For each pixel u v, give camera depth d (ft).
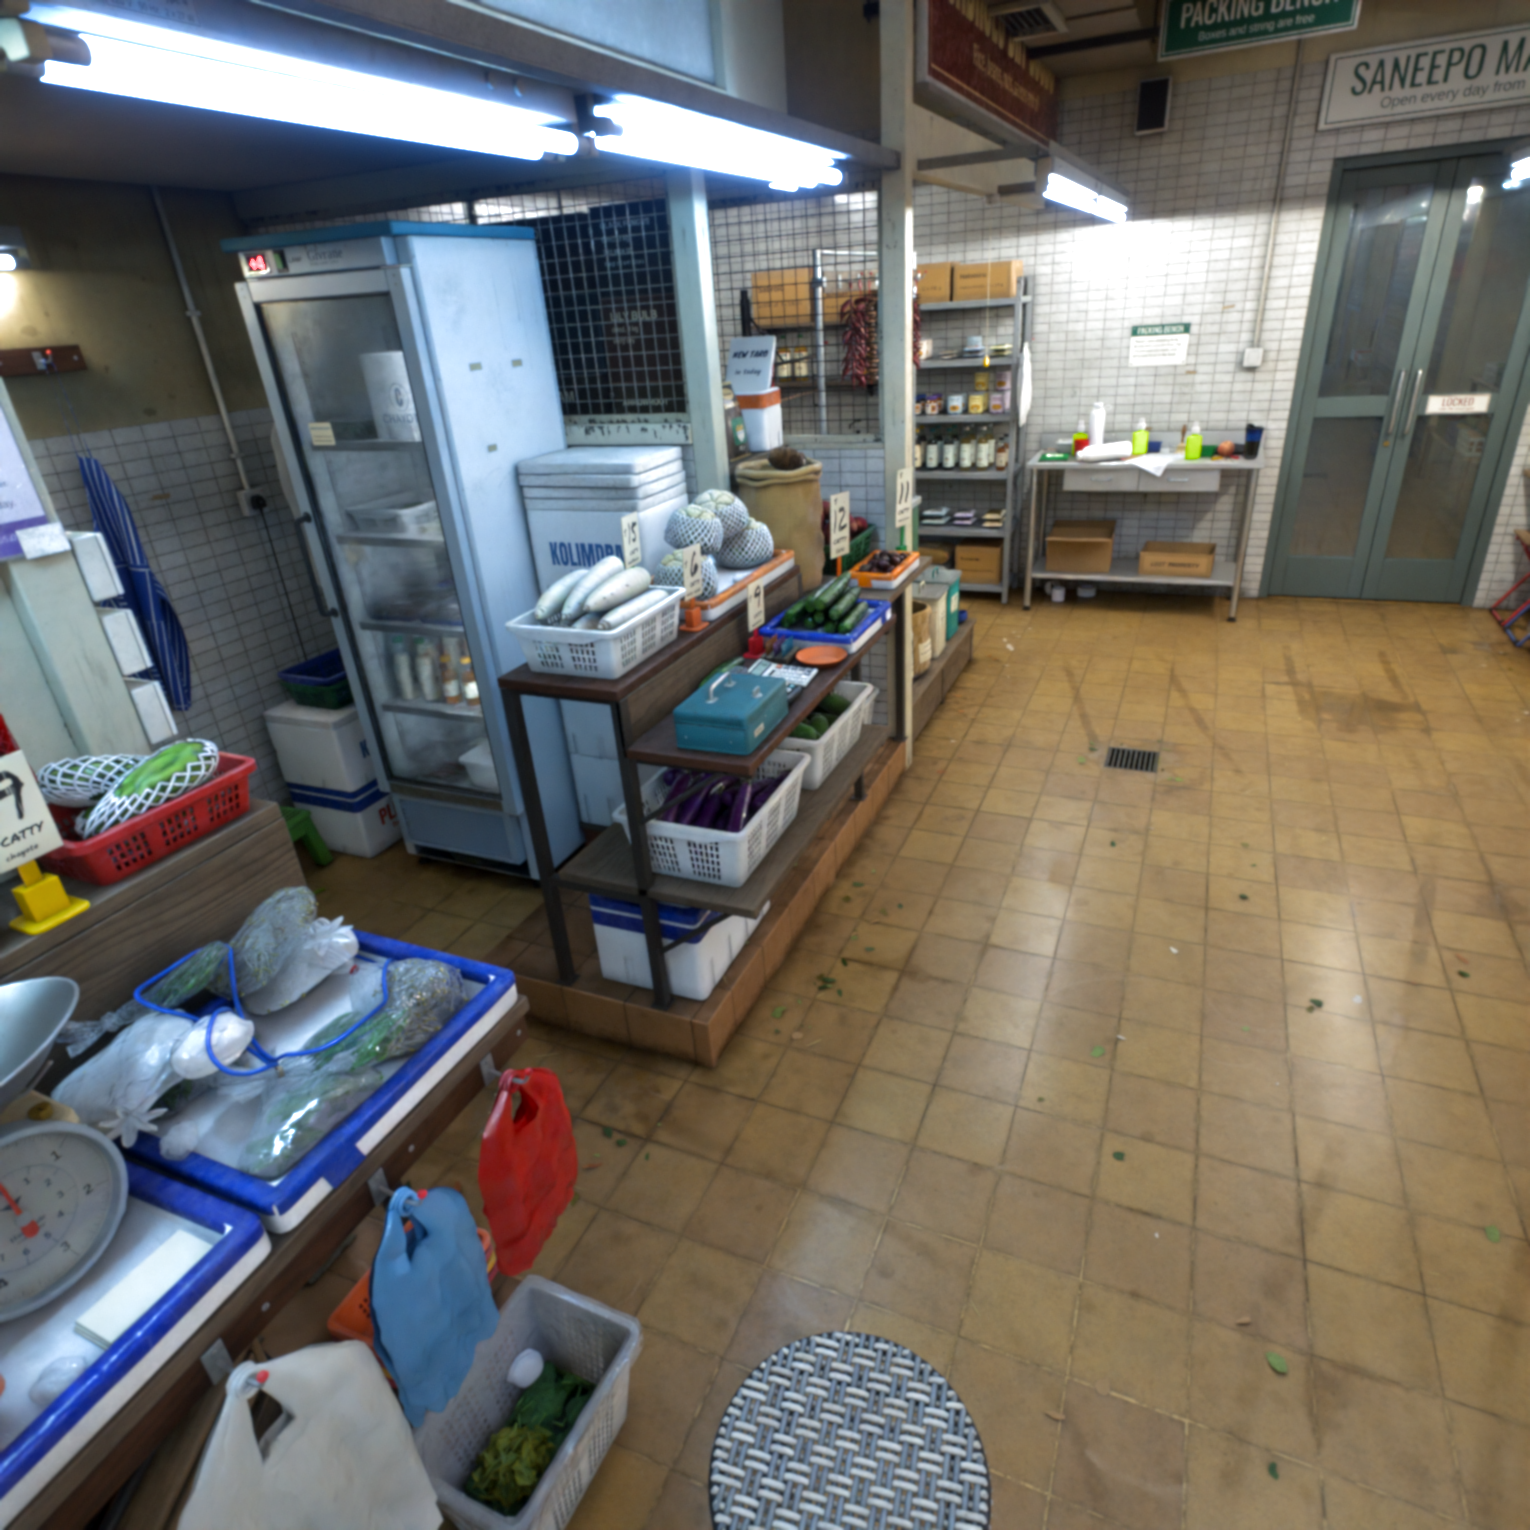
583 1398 5.439
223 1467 3.094
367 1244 6.205
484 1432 5.587
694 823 7.765
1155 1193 6.719
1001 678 15.595
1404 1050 7.774
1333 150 15.229
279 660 11.853
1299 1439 5.283
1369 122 14.872
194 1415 4.665
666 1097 7.823
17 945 3.687
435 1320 3.902
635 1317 6.148
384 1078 3.983
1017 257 17.594
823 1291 6.220
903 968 9.104
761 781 8.209
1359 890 9.757
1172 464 16.513
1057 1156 7.050
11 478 3.966
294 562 11.881
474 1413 5.513
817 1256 6.447
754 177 9.628
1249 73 15.235
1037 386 18.391
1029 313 17.792
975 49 11.154
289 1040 4.237
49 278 9.095
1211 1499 5.055
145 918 4.113
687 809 7.765
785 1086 7.844
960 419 18.058
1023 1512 5.052
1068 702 14.535
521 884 10.898
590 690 6.888
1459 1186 6.629
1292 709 13.775
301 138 7.944
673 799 7.083
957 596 15.349
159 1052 3.741
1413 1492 5.035
